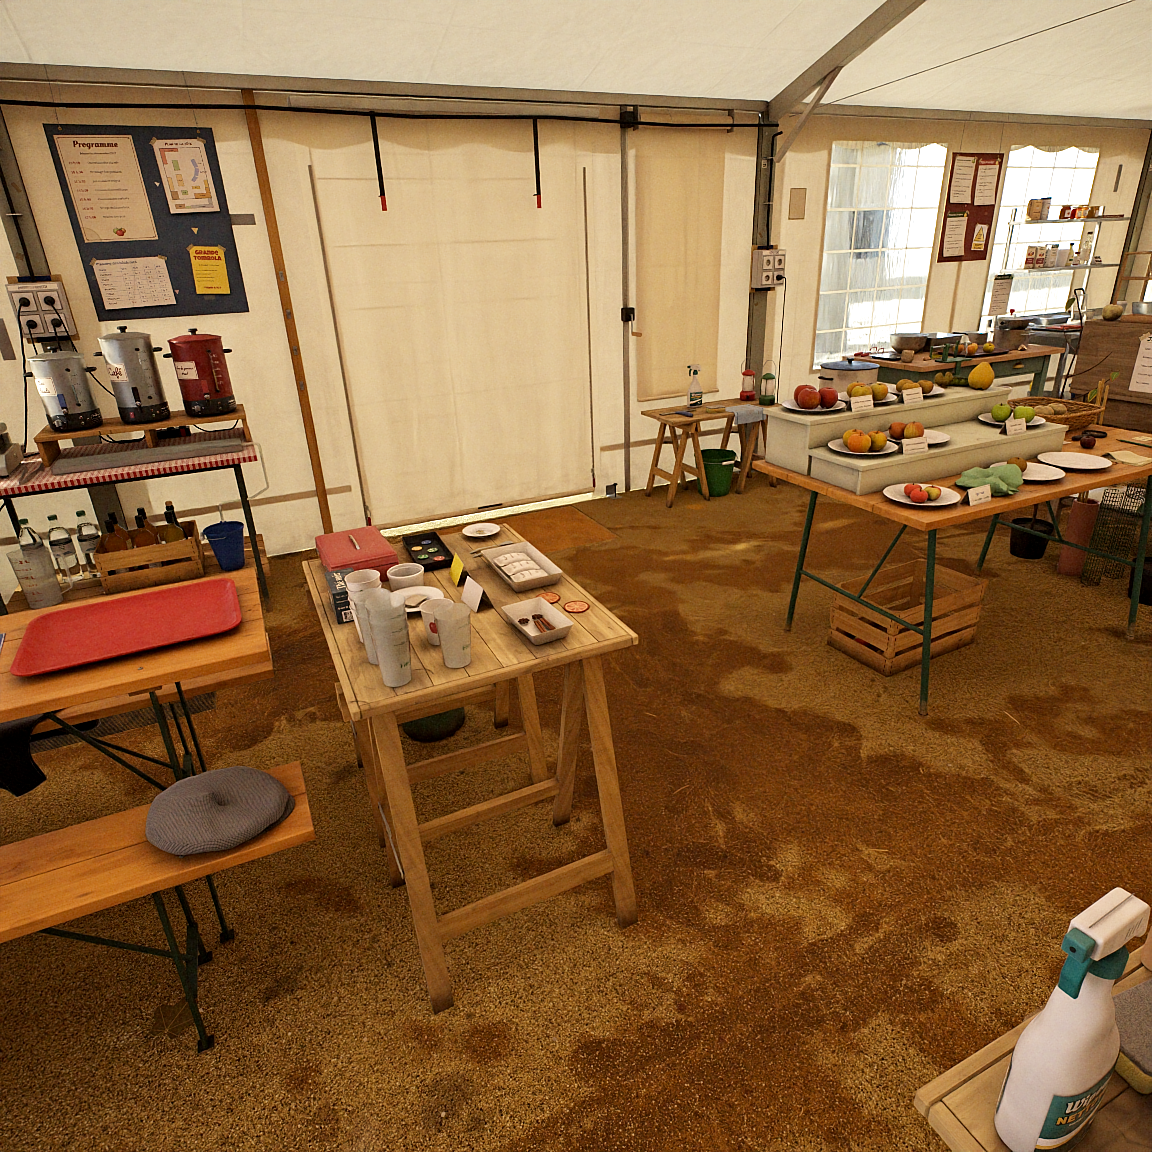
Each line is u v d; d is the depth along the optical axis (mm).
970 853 1948
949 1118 676
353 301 3861
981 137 5243
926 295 5545
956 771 2249
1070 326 5433
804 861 1945
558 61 3618
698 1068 1464
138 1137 1387
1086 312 5688
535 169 3938
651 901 1844
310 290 3759
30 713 1381
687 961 1685
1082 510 3373
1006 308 5701
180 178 3358
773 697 2655
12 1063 1527
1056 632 3009
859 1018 1546
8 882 1366
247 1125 1399
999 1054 728
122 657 1526
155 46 3037
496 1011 1591
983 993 1586
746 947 1713
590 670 1655
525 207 4066
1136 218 6154
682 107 4195
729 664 2877
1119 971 571
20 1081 1492
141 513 3357
